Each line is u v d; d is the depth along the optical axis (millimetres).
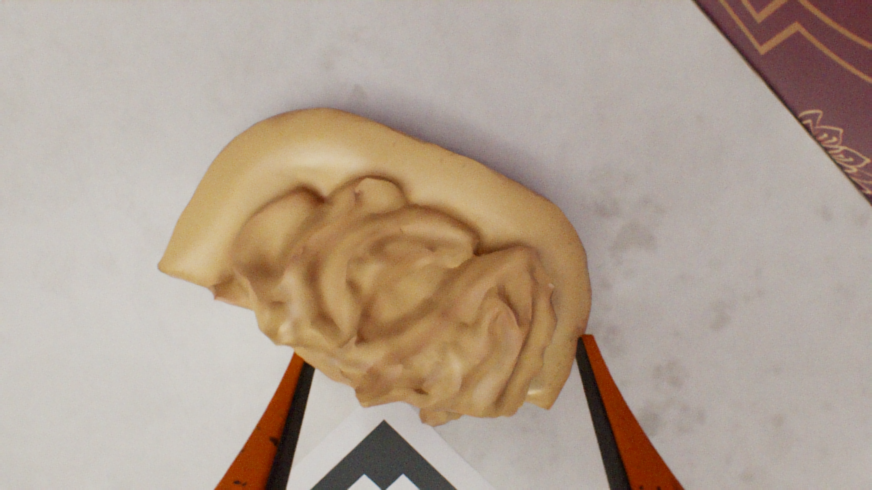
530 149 198
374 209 160
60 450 203
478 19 192
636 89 197
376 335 152
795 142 201
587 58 195
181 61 190
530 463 211
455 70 194
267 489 127
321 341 147
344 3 190
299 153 164
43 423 201
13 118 189
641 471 129
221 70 190
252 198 163
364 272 154
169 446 204
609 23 194
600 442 147
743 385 211
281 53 191
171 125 192
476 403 152
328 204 161
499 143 197
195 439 204
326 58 191
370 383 147
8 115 189
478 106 195
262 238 156
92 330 198
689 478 214
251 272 149
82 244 195
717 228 203
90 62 188
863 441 215
